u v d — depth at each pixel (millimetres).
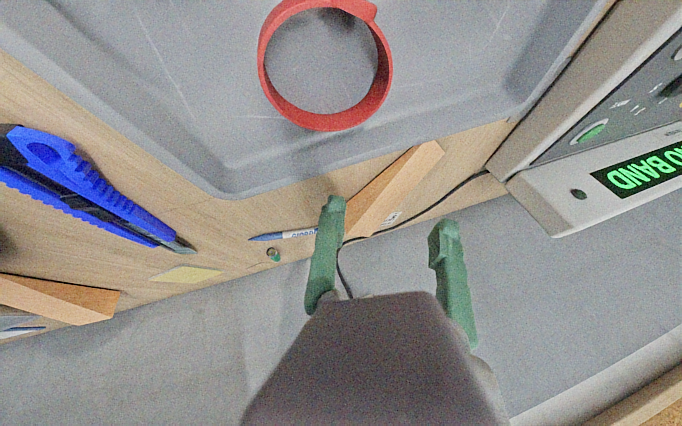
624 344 252
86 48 56
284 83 95
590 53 122
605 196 174
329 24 80
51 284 184
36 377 291
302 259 378
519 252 345
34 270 164
